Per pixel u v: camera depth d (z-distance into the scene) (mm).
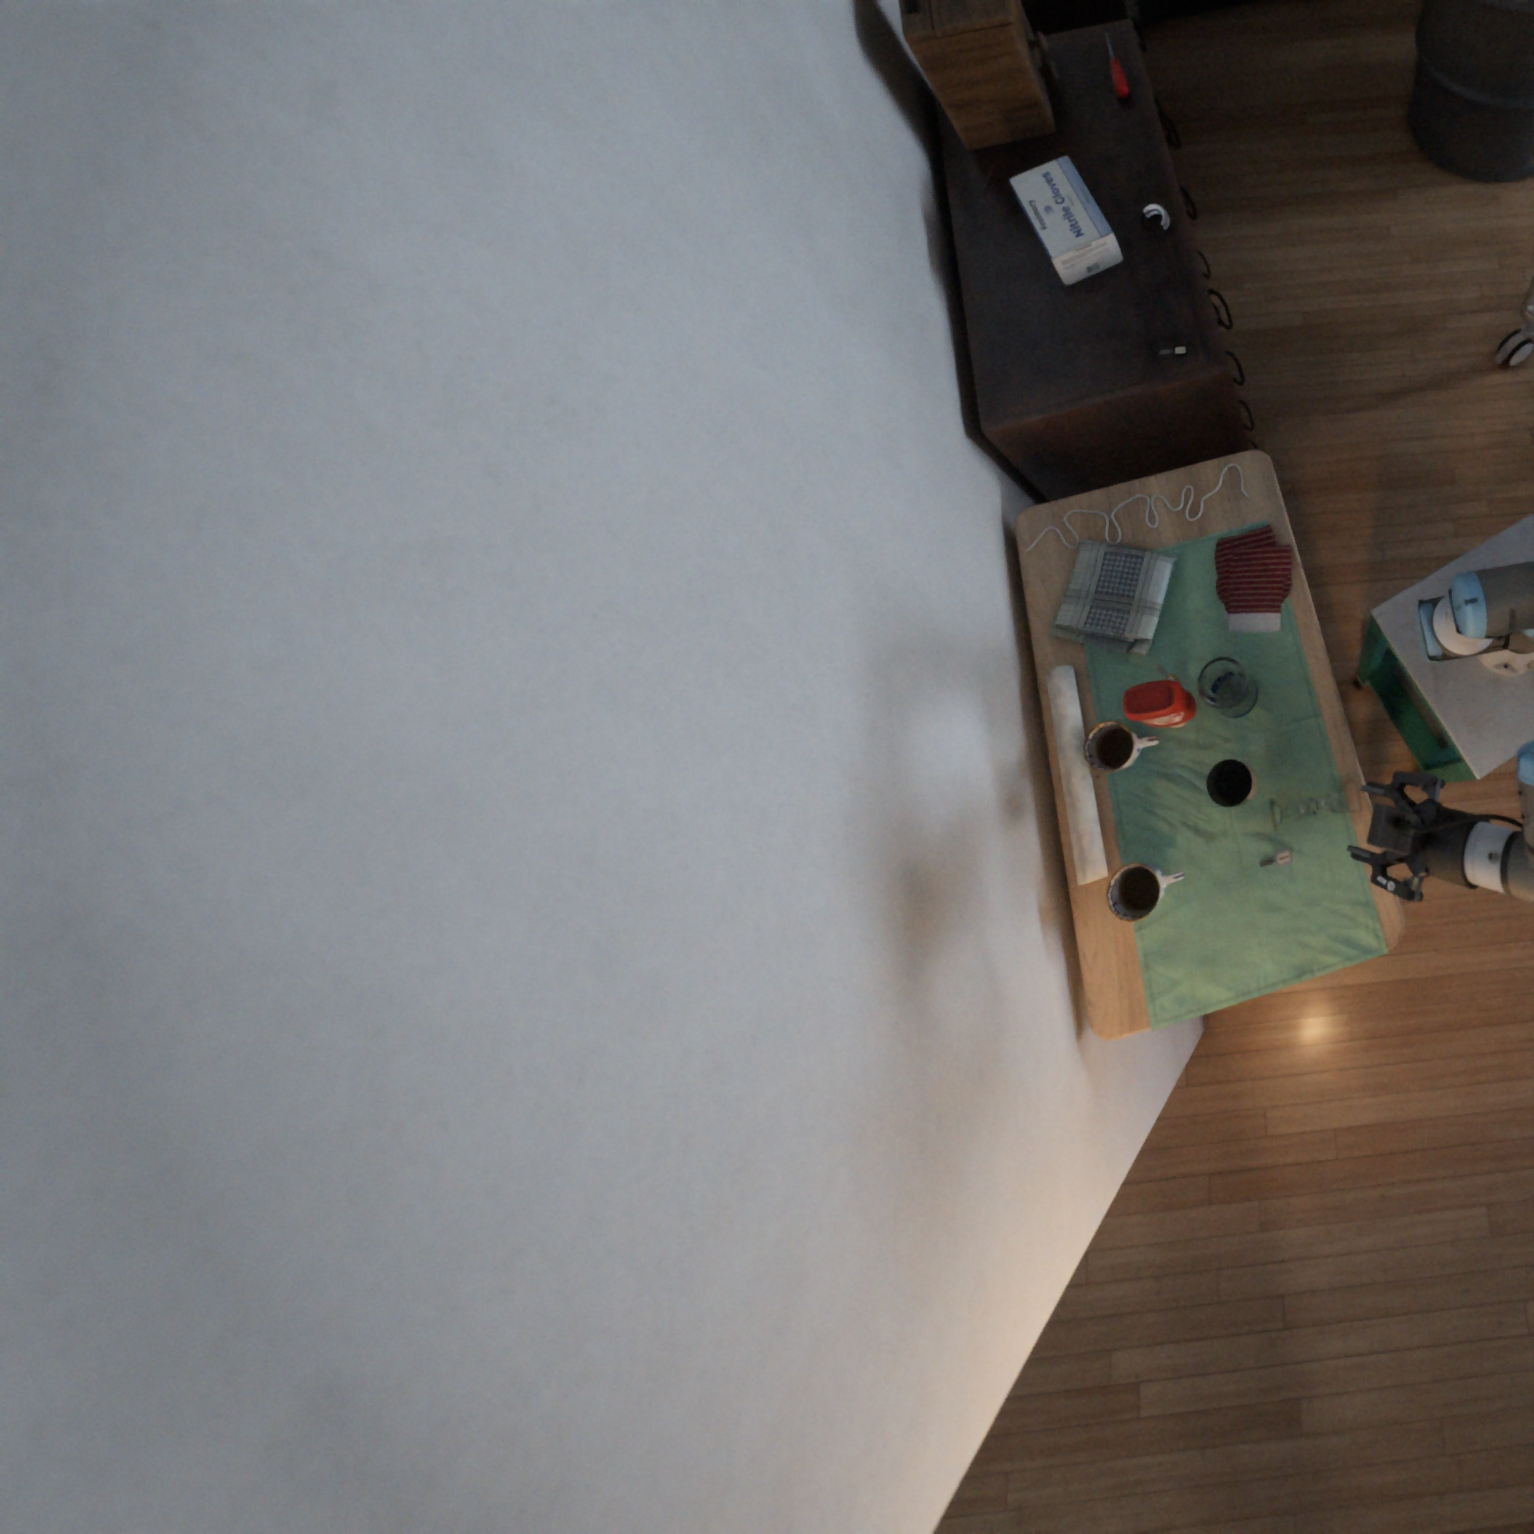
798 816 561
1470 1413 1371
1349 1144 1513
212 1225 244
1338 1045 1573
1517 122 2196
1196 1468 1346
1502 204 2370
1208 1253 1453
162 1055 244
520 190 468
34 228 265
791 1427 424
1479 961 1627
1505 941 1641
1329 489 2023
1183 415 1243
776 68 848
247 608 293
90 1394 215
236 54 339
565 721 405
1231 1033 1581
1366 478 2035
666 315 566
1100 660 1101
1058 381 1153
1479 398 2122
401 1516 268
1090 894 992
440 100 431
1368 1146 1512
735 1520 380
